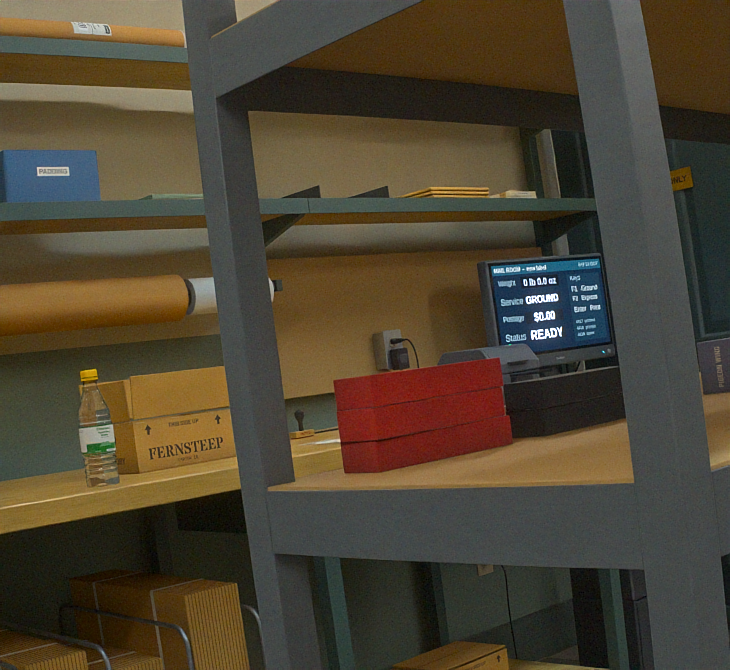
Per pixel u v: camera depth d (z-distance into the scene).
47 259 2.824
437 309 3.627
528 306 3.579
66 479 2.431
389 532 0.874
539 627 3.817
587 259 3.755
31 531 2.706
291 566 0.998
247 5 3.334
